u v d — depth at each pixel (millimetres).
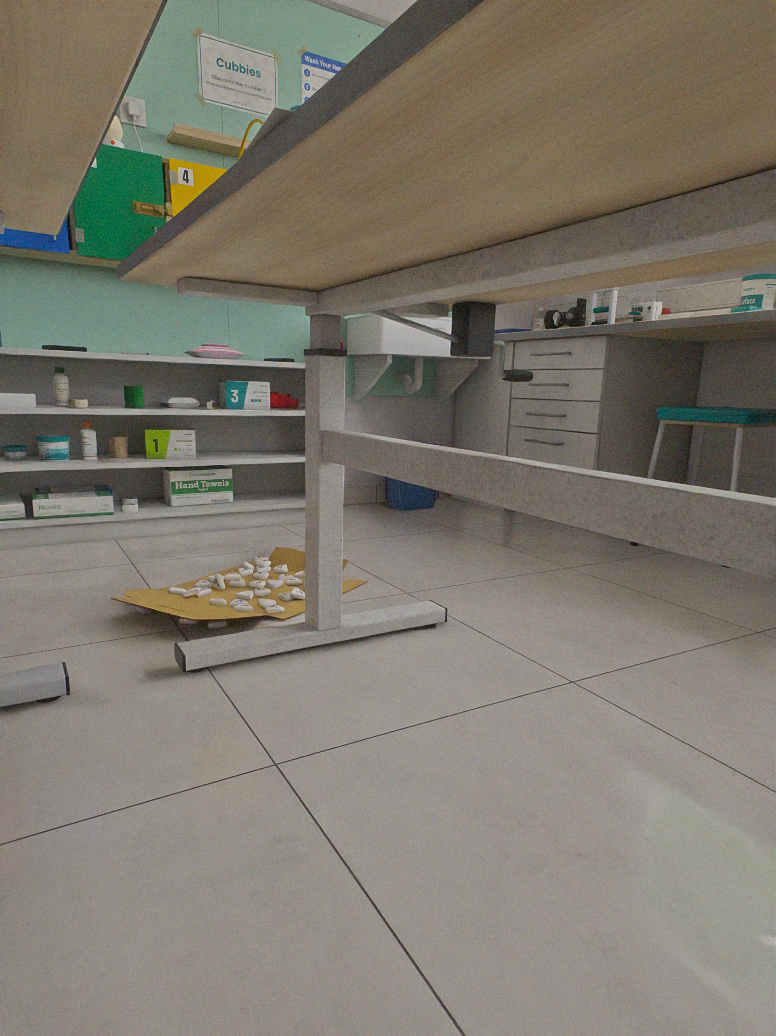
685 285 2728
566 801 893
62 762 953
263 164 538
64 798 873
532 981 626
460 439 3196
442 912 701
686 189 561
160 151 2347
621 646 1436
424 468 967
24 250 2077
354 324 2724
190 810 853
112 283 2350
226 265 979
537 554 2212
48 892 718
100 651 1335
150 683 1200
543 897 726
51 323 2281
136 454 2454
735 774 972
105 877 739
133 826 821
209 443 2611
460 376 2942
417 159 499
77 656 1309
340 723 1076
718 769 983
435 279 888
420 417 3144
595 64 352
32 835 804
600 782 938
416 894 724
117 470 2459
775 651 1439
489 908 708
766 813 886
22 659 1291
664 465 2699
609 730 1081
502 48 337
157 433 2312
